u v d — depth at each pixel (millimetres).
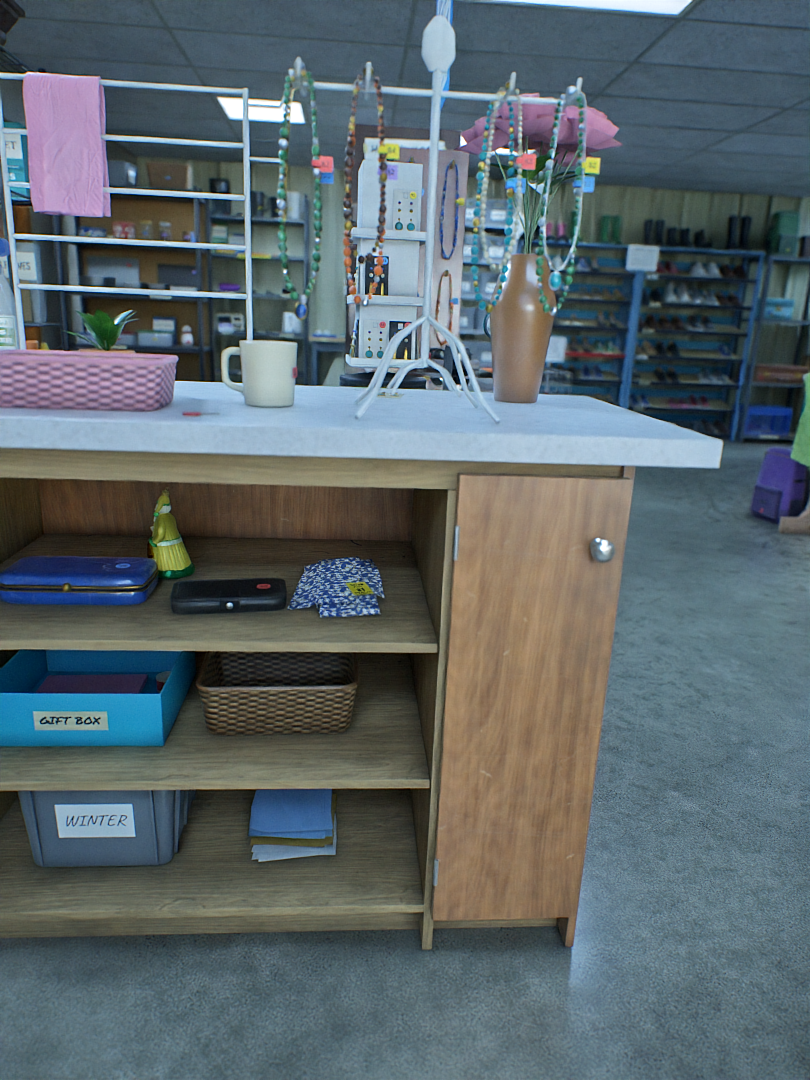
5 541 1456
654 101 4679
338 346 7266
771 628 2863
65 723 1268
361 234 1625
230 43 4001
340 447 1023
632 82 4342
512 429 1081
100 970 1256
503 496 1071
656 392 8005
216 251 7051
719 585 3330
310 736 1345
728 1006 1241
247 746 1305
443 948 1331
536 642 1141
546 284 1391
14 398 1063
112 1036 1143
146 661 1543
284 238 1089
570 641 1145
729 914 1439
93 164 1319
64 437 993
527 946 1344
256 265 7404
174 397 1295
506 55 3998
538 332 1404
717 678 2426
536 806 1226
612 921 1409
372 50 4010
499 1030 1181
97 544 1578
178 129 5938
